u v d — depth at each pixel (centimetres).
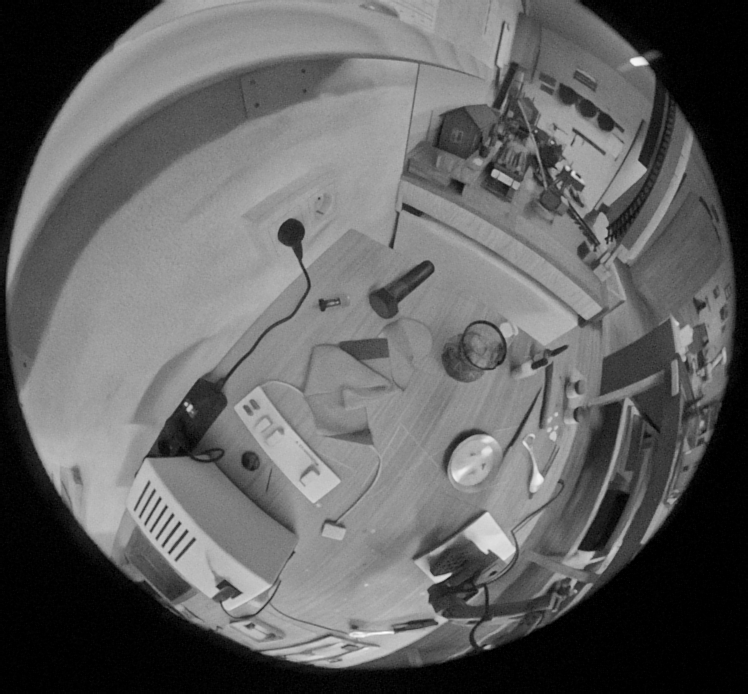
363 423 30.4
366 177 43.8
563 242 48.6
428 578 16.1
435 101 43.9
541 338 64.4
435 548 19.4
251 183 22.8
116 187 8.5
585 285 41.3
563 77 92.4
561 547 43.8
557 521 59.6
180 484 13.8
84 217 6.4
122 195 9.5
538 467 26.0
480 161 54.6
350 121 29.2
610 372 101.4
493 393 33.5
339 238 48.5
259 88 14.3
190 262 21.0
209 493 16.7
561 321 54.0
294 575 15.6
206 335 28.7
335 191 32.1
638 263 164.2
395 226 76.7
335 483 25.4
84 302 8.9
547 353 32.9
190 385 29.0
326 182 29.1
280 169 25.2
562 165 95.0
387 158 45.7
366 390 32.2
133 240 12.8
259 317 38.3
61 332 5.9
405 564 18.3
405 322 39.2
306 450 27.6
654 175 15.6
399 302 38.8
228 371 32.9
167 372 23.4
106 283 11.2
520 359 36.7
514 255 52.0
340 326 38.5
